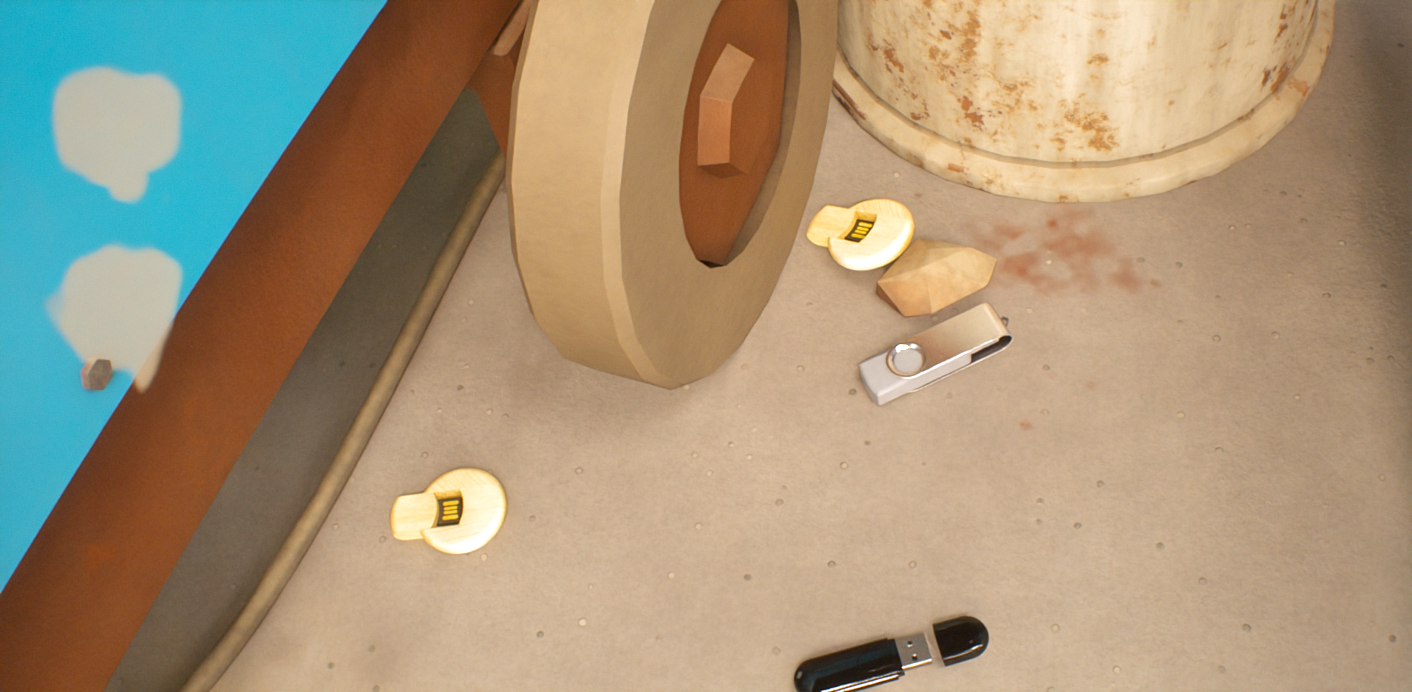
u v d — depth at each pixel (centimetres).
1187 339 61.7
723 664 57.3
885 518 59.6
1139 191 65.9
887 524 59.5
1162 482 58.2
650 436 63.9
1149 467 58.7
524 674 58.6
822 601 58.1
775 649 57.3
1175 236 64.7
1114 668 54.3
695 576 59.7
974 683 55.0
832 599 58.1
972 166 67.4
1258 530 56.2
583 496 62.8
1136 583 56.0
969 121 66.1
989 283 65.2
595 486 63.0
